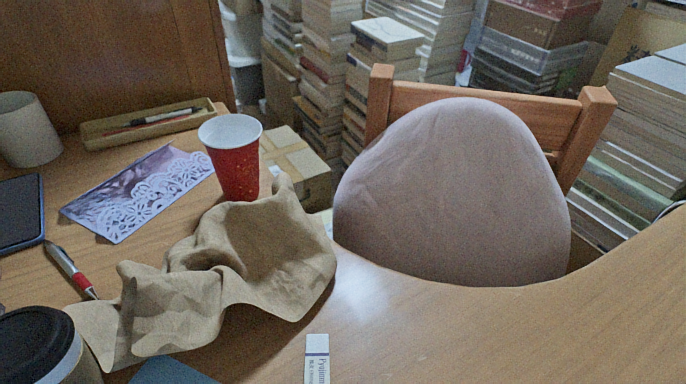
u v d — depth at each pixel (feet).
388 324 1.316
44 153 1.900
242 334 1.272
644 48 3.376
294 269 1.375
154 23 2.088
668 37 3.202
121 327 1.084
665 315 1.376
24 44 1.859
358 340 1.269
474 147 1.623
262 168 1.963
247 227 1.432
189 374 1.166
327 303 1.372
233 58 6.919
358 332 1.290
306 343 1.215
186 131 2.207
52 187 1.801
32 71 1.939
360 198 1.852
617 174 2.436
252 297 1.171
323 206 4.450
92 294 1.336
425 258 1.790
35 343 0.875
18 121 1.757
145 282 1.048
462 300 1.399
